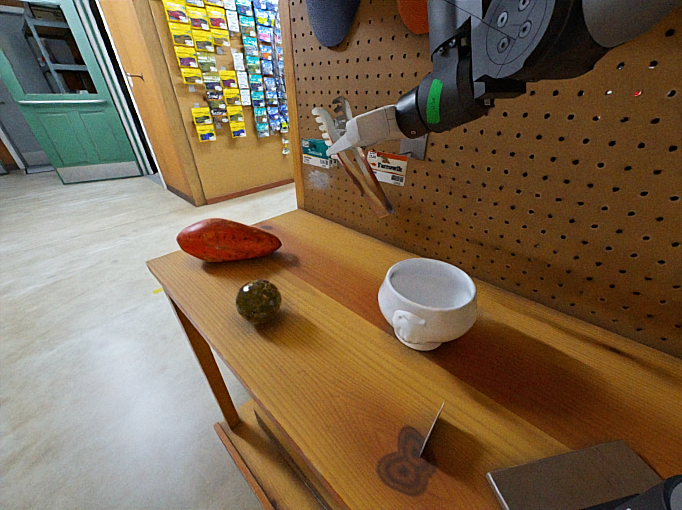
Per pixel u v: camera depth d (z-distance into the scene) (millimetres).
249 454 852
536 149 371
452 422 286
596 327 401
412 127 297
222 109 2782
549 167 369
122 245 2251
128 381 1197
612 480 237
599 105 315
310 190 743
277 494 767
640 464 247
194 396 1138
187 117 2584
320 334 390
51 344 1372
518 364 347
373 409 298
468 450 264
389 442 270
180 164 2788
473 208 461
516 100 364
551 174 370
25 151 4467
